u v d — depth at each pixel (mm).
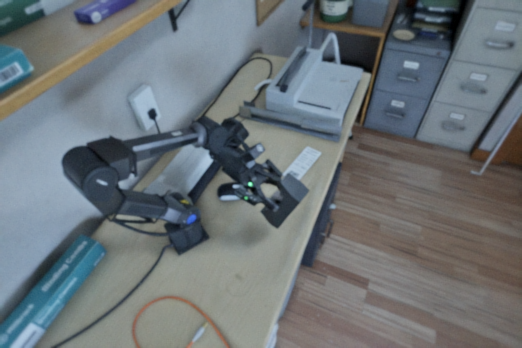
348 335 1516
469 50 1820
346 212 1980
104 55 789
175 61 1047
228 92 1340
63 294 754
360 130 2484
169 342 707
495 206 1970
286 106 1188
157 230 901
